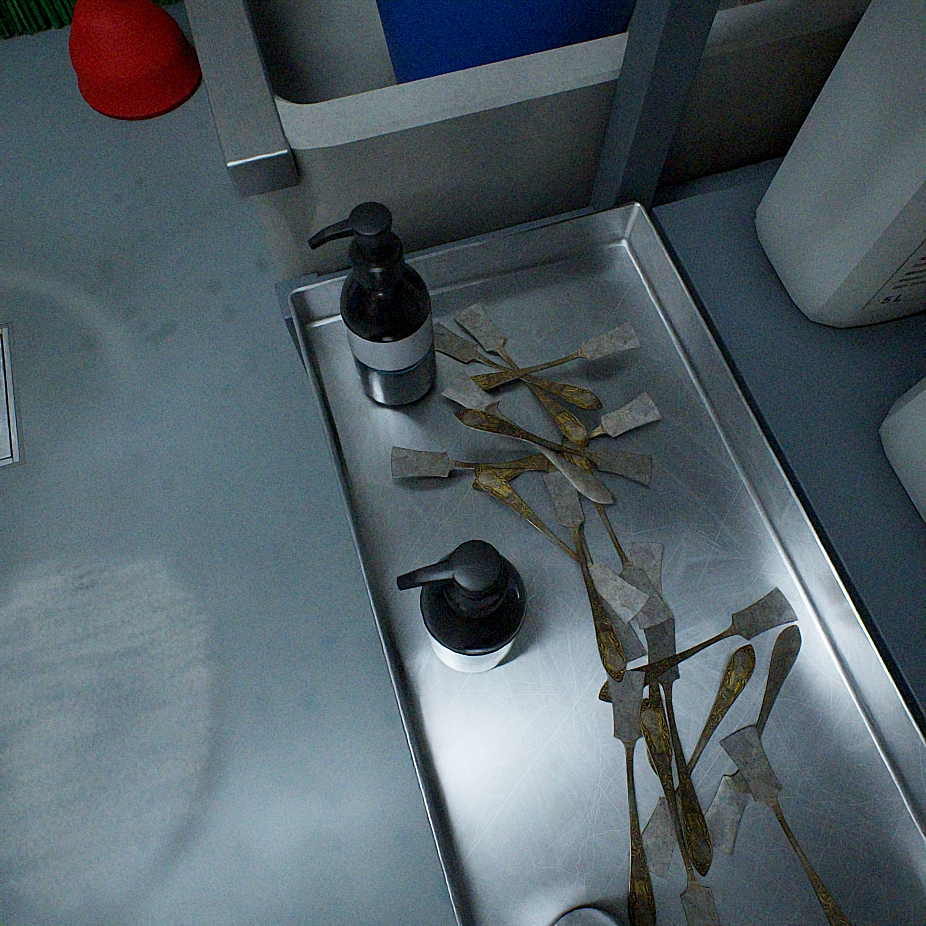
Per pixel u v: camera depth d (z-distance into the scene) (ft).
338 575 1.986
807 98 1.868
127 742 1.819
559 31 1.835
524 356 1.714
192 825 1.747
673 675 1.413
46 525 2.039
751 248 1.774
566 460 1.568
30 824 1.747
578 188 1.904
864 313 1.610
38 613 1.943
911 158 1.260
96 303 2.329
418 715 1.402
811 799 1.347
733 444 1.613
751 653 1.398
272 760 1.804
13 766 1.796
